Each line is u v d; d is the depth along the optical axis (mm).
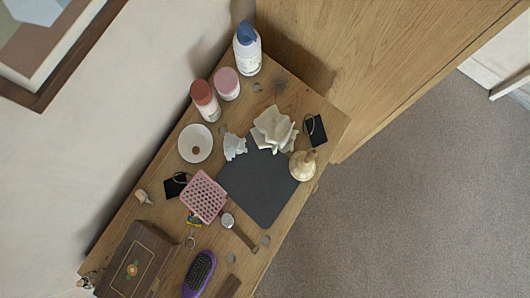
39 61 407
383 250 1627
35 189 531
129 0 498
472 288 1594
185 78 800
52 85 432
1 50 358
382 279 1601
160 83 707
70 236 707
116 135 660
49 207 589
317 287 1593
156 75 676
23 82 402
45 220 598
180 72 761
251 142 839
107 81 550
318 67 958
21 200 516
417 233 1642
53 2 382
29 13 364
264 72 880
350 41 754
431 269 1610
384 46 690
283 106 862
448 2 508
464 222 1653
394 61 708
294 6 790
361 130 1115
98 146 625
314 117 824
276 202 811
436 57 617
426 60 641
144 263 711
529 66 1524
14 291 628
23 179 496
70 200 636
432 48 605
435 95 1781
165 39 637
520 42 1458
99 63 511
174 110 839
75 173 605
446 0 507
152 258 712
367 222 1653
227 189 816
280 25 908
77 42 439
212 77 877
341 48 801
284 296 1585
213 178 825
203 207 812
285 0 795
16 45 370
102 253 790
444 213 1662
